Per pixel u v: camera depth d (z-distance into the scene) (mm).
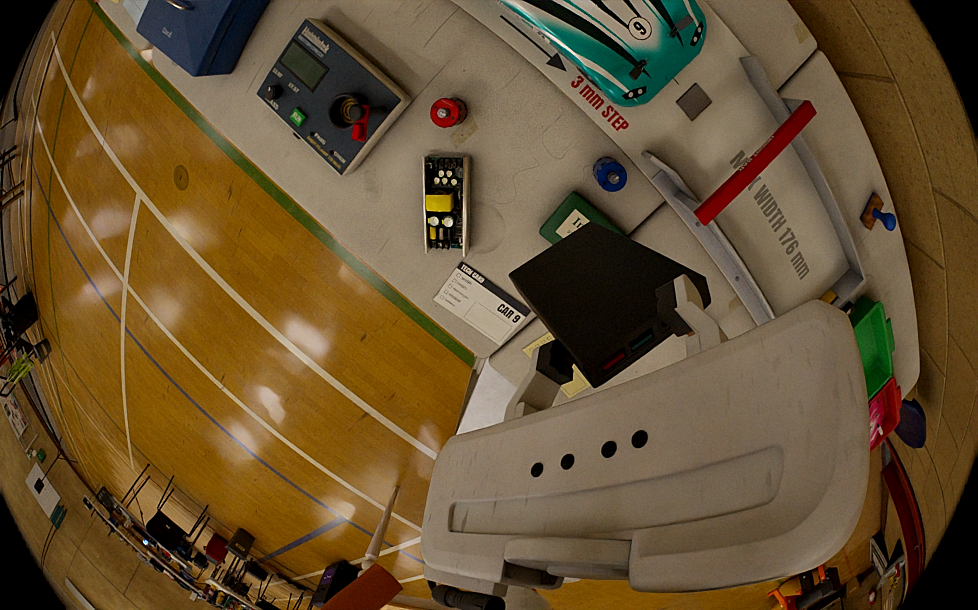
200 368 1949
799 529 52
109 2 374
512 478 149
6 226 2115
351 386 1756
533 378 194
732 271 492
